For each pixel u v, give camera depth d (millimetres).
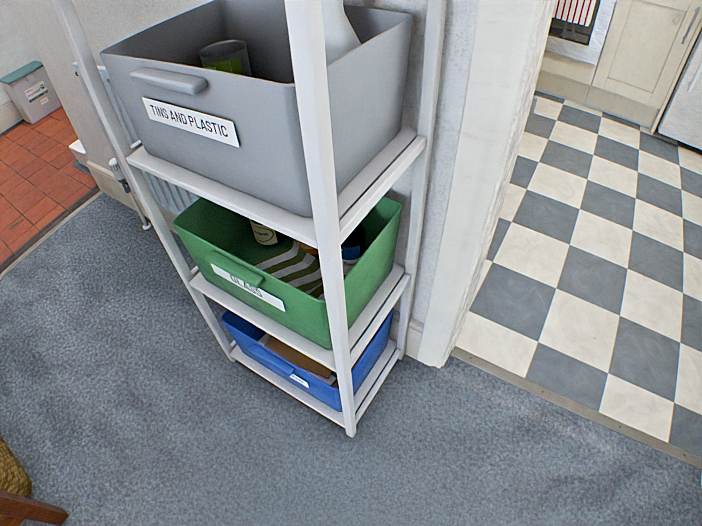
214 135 433
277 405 1029
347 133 441
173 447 954
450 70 520
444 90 547
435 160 641
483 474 888
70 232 1515
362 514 845
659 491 800
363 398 975
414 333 1013
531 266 1302
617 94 1895
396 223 705
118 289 1305
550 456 900
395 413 1004
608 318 1150
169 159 549
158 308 1248
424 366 1088
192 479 900
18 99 2106
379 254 694
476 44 460
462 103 545
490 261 1324
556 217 1453
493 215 690
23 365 1105
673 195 1529
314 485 892
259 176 452
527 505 828
